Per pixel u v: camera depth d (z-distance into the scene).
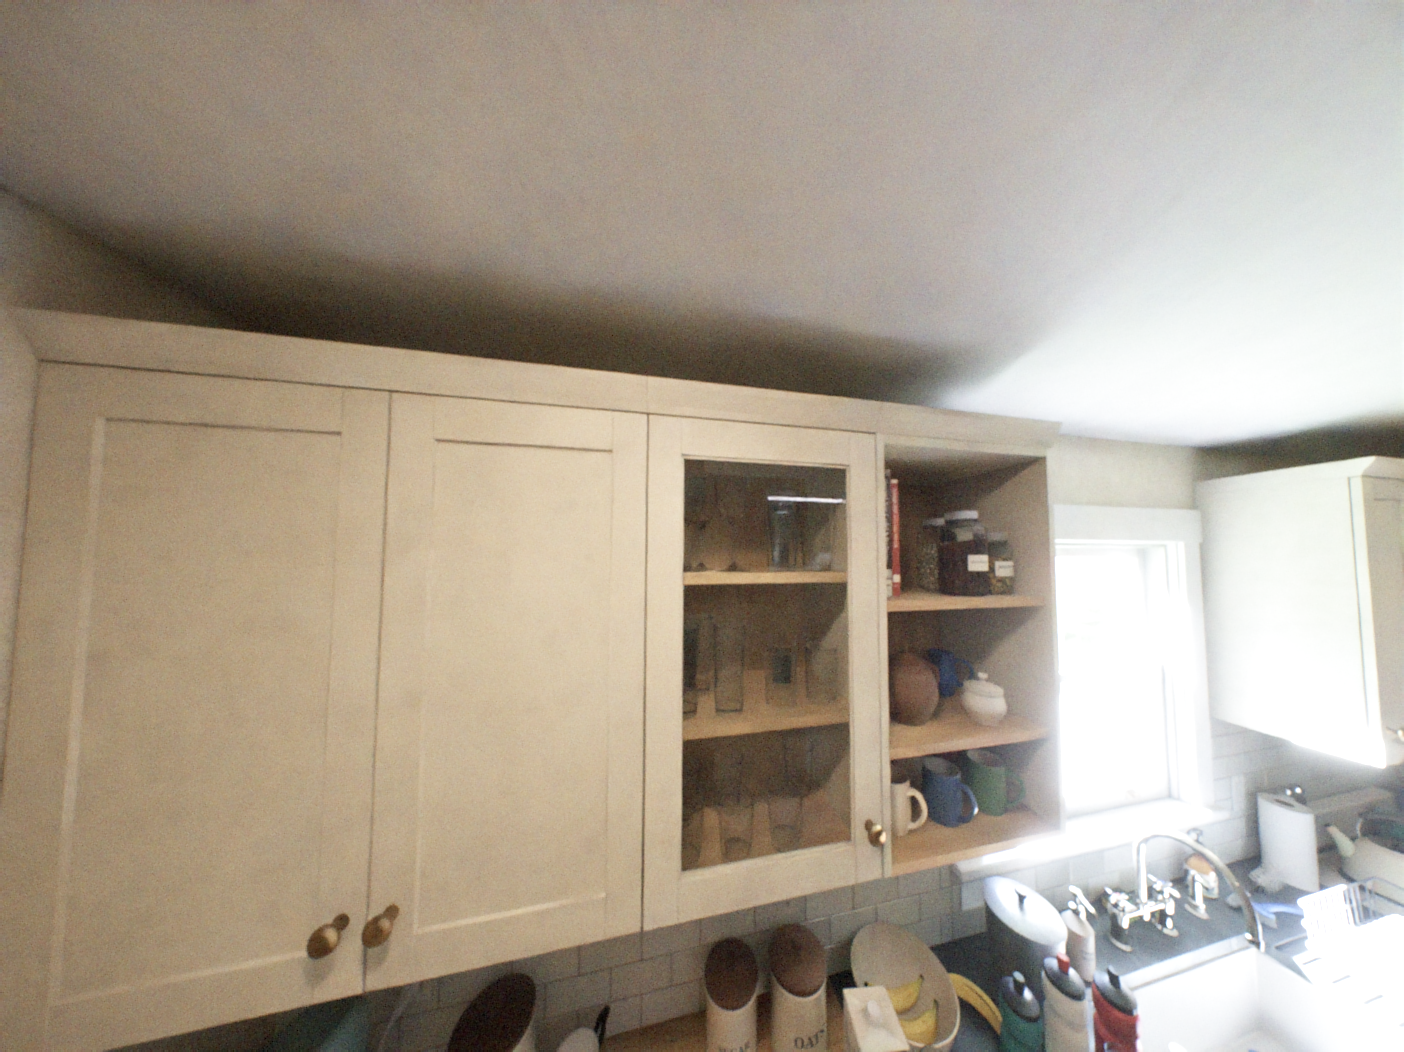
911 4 0.270
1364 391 0.895
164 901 0.435
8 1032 0.396
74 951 0.416
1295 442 1.288
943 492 1.046
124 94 0.323
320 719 0.476
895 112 0.336
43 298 0.429
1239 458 1.403
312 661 0.476
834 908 0.948
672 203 0.422
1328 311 0.606
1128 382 0.850
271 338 0.457
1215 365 0.775
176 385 0.452
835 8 0.272
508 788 0.520
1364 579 1.007
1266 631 1.170
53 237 0.436
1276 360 0.756
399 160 0.377
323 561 0.484
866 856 0.631
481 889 0.508
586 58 0.300
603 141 0.359
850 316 0.619
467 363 0.507
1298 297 0.573
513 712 0.526
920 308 0.599
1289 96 0.324
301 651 0.474
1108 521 1.204
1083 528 1.178
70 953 0.415
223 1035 0.611
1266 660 1.170
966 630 0.961
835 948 0.944
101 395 0.436
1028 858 1.047
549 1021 0.792
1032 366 0.780
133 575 0.441
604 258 0.500
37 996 0.402
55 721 0.415
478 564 0.524
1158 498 1.295
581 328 0.652
